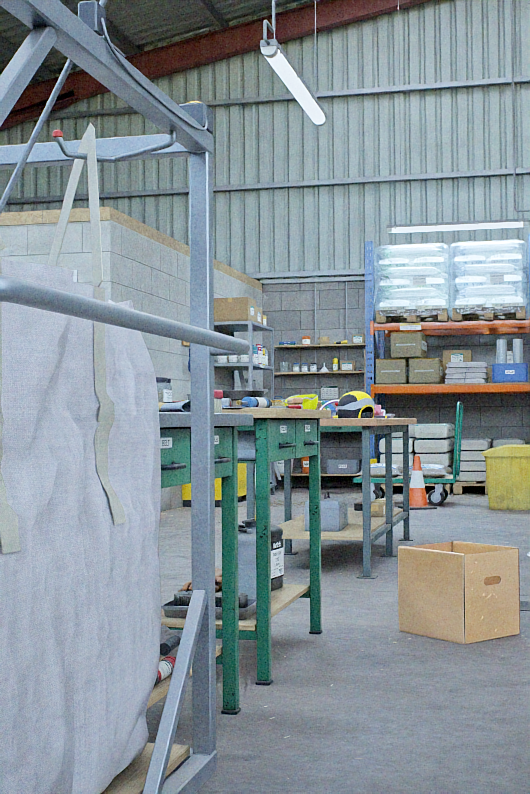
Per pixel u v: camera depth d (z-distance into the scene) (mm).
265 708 3190
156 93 1829
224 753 2758
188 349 11068
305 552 6977
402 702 3246
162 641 3028
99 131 15046
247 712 3147
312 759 2704
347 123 14236
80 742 1647
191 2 13758
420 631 4252
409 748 2788
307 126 14329
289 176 14372
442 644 4082
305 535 5929
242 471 11301
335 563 6428
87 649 1651
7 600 1405
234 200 14544
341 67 14238
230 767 2645
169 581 5747
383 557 6693
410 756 2722
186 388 10989
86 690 1660
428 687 3426
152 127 14840
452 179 13881
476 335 13451
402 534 8033
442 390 12370
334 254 14218
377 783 2520
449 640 4132
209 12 13782
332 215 14261
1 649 1394
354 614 4731
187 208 14700
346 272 14064
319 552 4305
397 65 14064
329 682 3502
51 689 1534
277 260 14387
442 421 13527
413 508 10221
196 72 14731
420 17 14041
